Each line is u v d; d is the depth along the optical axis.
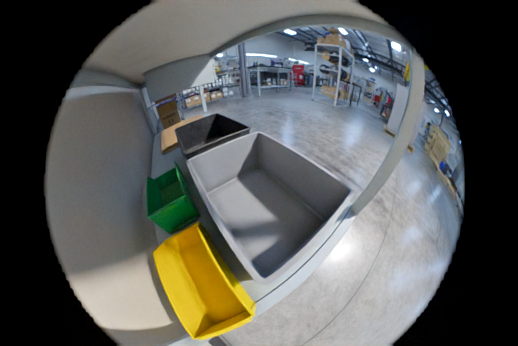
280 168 0.470
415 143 1.692
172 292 0.174
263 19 0.173
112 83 0.169
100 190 0.198
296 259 0.177
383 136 1.459
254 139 0.482
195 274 0.290
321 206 0.373
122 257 0.187
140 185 0.541
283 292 0.257
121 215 0.279
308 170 0.359
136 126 0.713
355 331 0.163
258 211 0.431
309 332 0.246
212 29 0.215
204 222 0.413
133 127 0.638
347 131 1.396
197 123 0.687
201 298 0.241
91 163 0.165
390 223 0.512
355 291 0.329
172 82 0.603
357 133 1.384
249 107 2.112
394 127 1.385
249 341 0.243
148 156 0.871
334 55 1.438
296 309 0.341
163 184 0.524
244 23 0.203
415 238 0.355
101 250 0.119
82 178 0.116
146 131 1.015
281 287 0.268
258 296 0.254
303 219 0.398
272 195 0.473
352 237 0.523
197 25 0.152
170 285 0.188
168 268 0.231
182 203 0.338
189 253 0.334
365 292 0.304
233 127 0.627
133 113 0.667
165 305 0.211
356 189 0.733
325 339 0.193
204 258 0.326
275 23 0.194
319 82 8.151
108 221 0.197
